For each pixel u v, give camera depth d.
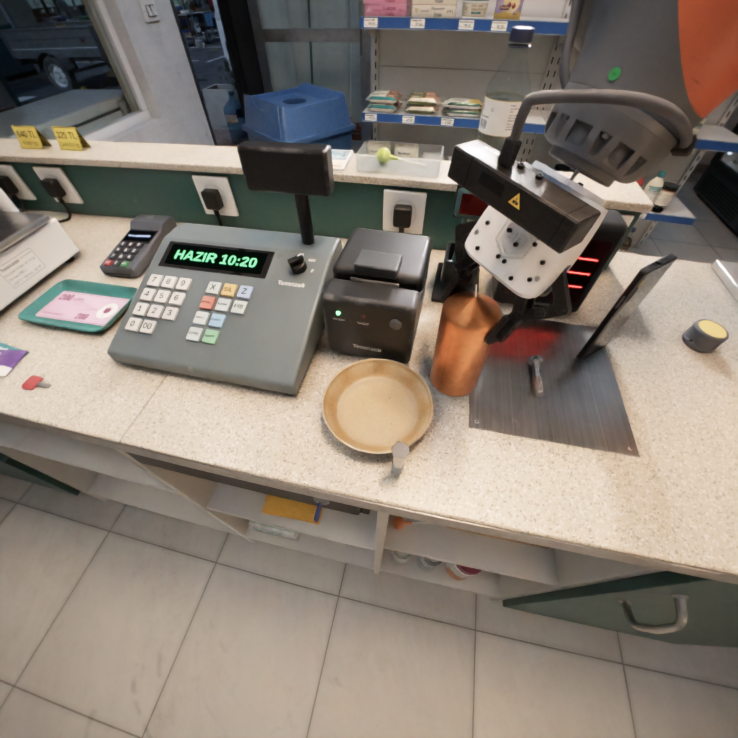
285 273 0.501
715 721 0.850
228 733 0.850
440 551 0.692
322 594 1.055
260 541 1.155
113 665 0.935
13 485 1.273
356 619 1.013
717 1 0.174
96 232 0.759
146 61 1.745
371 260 0.432
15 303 0.597
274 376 0.443
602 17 0.218
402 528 0.722
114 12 1.557
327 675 0.928
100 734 0.843
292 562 1.114
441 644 0.972
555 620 1.004
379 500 0.373
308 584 1.073
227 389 0.470
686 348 0.517
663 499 0.369
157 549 1.135
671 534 0.346
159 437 0.423
